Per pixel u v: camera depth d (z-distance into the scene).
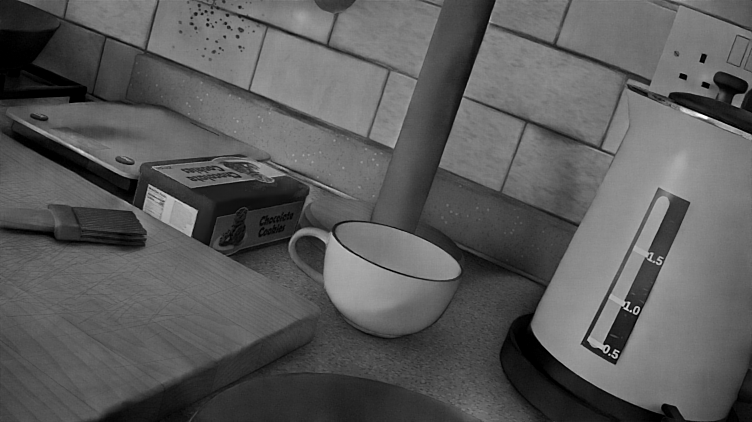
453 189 0.789
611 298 0.485
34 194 0.520
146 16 0.922
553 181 0.770
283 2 0.851
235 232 0.577
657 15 0.706
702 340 0.466
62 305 0.397
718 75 0.493
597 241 0.505
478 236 0.786
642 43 0.716
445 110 0.656
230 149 0.785
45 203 0.512
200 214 0.548
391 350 0.525
